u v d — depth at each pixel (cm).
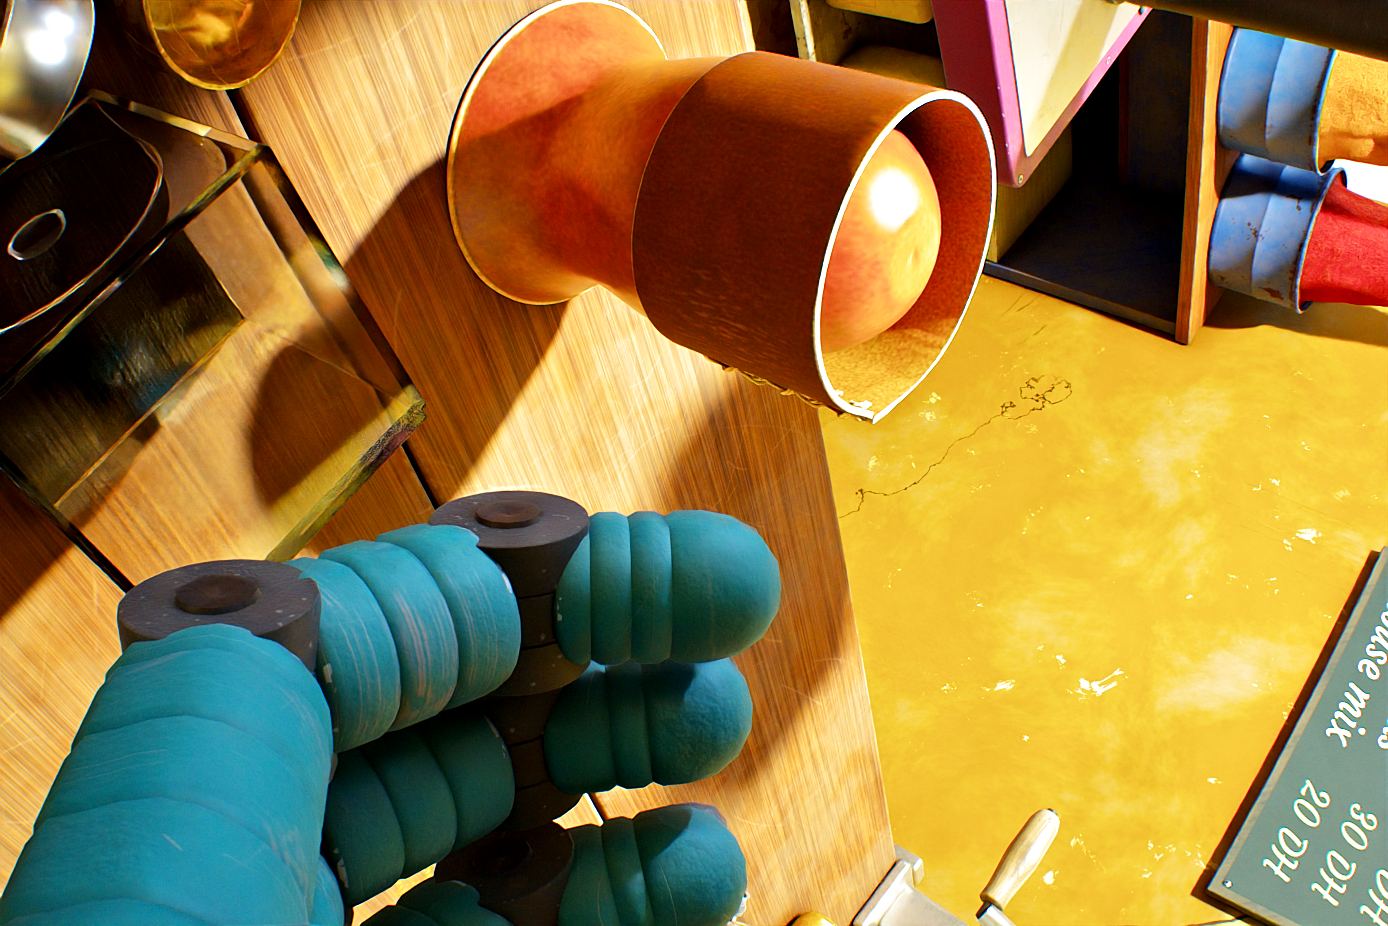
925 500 153.9
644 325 46.2
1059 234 179.3
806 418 57.5
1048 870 118.1
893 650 140.0
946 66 57.2
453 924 11.4
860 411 33.7
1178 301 158.0
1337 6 52.9
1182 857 115.6
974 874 119.6
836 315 32.5
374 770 10.8
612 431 47.0
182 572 9.5
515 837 12.4
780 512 58.8
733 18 43.8
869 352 36.9
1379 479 140.5
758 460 55.6
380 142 34.3
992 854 120.6
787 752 69.1
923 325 36.9
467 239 37.7
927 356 36.3
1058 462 153.5
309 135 32.5
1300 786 115.8
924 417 163.5
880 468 159.0
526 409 42.9
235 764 7.1
